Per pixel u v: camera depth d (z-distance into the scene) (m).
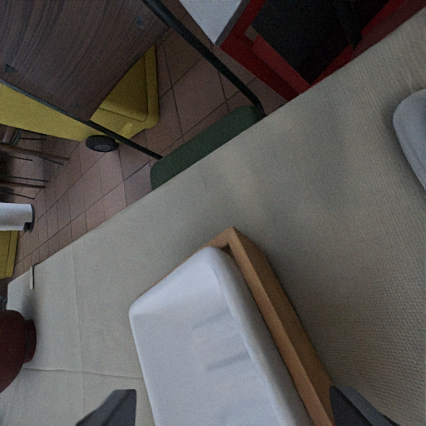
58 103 0.577
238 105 1.120
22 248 3.284
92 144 1.664
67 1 0.416
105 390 0.277
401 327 0.113
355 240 0.126
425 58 0.114
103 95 0.572
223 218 0.180
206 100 1.250
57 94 0.559
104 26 0.440
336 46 0.681
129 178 1.680
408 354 0.112
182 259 0.207
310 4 0.670
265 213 0.159
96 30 0.447
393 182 0.117
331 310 0.132
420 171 0.107
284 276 0.149
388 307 0.116
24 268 3.181
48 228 2.672
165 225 0.223
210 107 1.231
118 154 1.787
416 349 0.111
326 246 0.135
